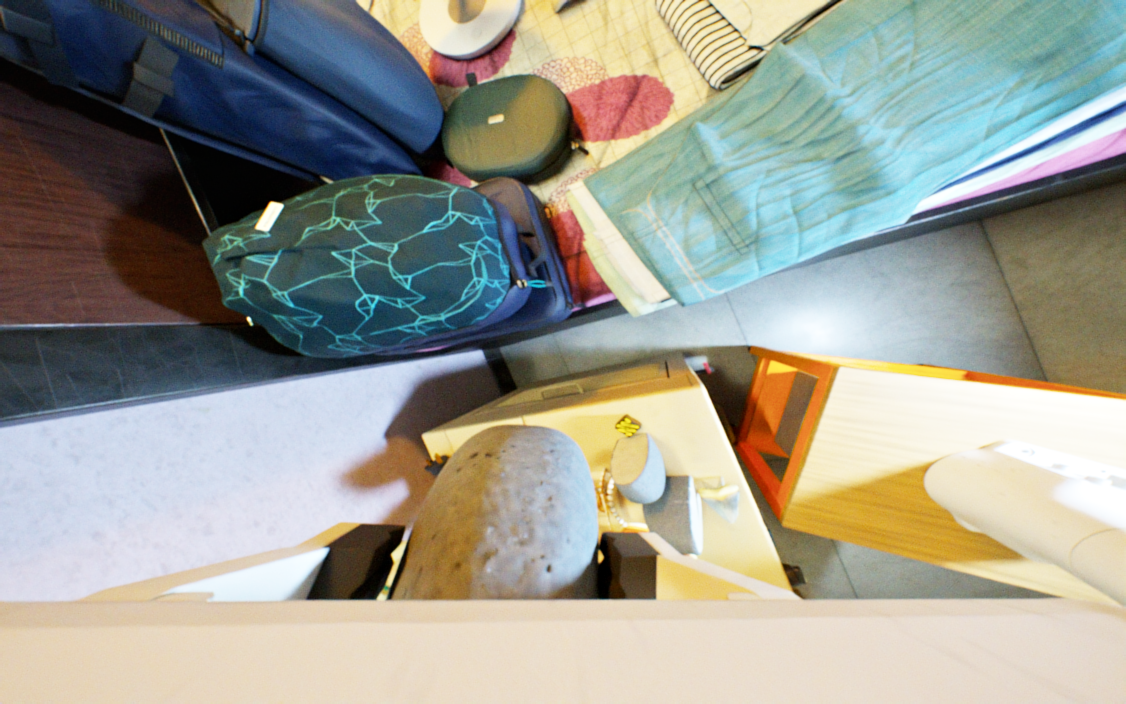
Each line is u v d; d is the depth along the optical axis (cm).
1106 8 21.4
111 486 31.2
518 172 43.2
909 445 42.1
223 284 29.0
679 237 36.2
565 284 44.5
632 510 44.3
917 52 26.8
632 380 57.2
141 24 25.3
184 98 29.4
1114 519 27.8
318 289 28.8
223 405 40.9
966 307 72.0
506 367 109.7
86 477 30.2
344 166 42.0
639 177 37.2
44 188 30.4
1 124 29.6
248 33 29.0
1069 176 38.4
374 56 34.1
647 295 40.6
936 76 26.6
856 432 43.7
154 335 32.3
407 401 67.4
